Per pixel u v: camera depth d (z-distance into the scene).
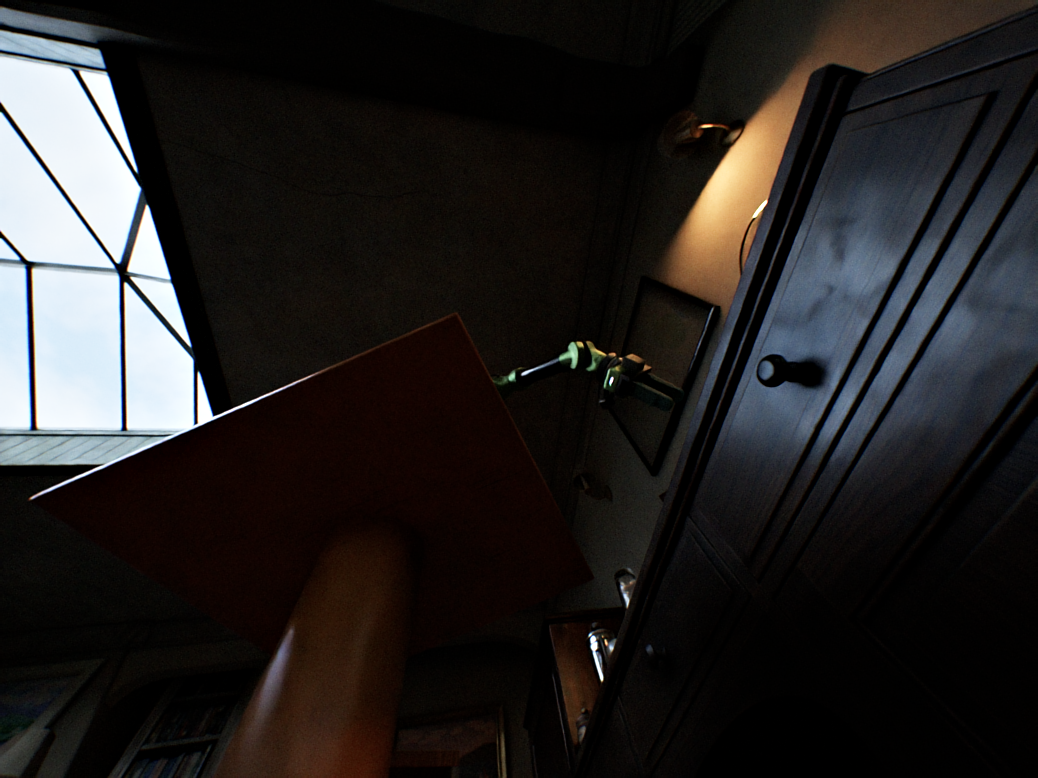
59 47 1.493
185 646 2.764
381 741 0.283
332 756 0.251
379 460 0.422
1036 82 0.228
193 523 0.415
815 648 0.354
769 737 0.604
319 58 1.431
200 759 2.351
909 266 0.288
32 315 2.330
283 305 1.985
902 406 0.290
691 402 1.309
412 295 2.082
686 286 1.366
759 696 0.418
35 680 2.437
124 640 2.669
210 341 1.991
